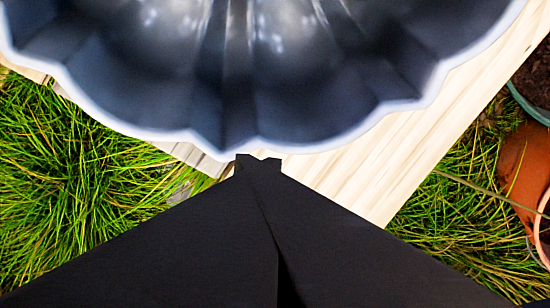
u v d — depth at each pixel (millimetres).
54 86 368
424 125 395
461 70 383
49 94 1142
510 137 1276
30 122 1165
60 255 1180
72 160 1224
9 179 1166
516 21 374
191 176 1137
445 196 1261
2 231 1287
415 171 408
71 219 1263
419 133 397
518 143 1236
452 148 1261
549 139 1163
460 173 1314
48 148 1176
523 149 1208
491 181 1321
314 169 401
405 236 1315
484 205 1316
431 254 1261
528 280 1323
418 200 1259
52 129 1147
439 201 1266
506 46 379
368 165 404
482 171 1321
